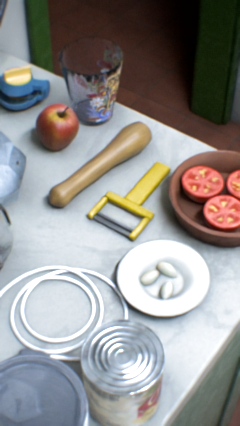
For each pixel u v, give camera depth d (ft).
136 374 1.941
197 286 2.432
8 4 3.484
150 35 8.669
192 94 7.431
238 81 7.057
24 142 3.033
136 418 2.055
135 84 7.946
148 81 7.986
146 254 2.533
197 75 7.133
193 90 7.380
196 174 2.748
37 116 3.155
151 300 2.393
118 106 3.200
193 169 2.766
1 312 2.419
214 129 7.397
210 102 7.278
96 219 2.697
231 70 6.838
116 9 9.123
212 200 2.643
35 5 3.609
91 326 2.380
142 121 3.125
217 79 6.989
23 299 2.442
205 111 7.419
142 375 1.936
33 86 3.105
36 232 2.675
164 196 2.803
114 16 8.995
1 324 2.384
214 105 7.270
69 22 8.900
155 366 1.954
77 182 2.739
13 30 3.630
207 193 2.678
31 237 2.657
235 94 7.208
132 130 2.880
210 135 7.329
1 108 3.199
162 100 7.740
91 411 2.123
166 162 2.940
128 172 2.899
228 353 3.196
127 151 2.861
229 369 3.509
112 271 2.544
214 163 2.836
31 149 3.001
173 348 2.318
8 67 3.427
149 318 2.402
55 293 2.477
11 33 3.628
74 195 2.740
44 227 2.692
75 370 2.261
